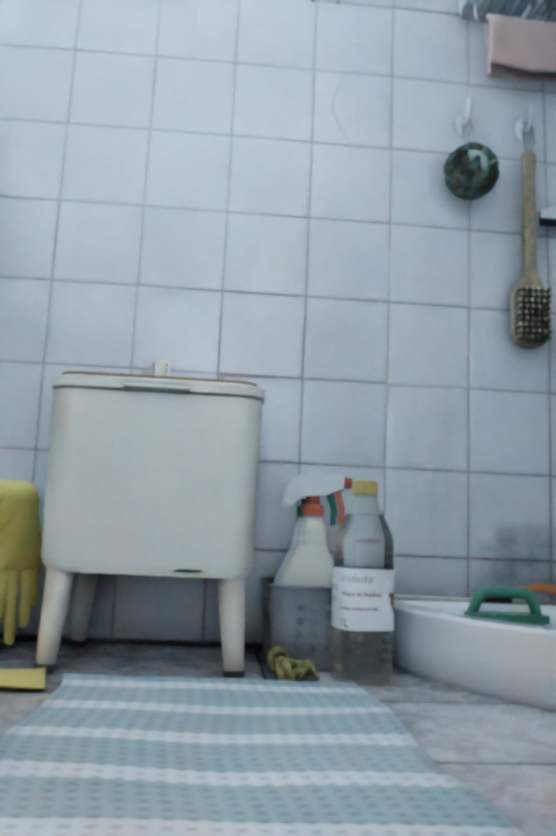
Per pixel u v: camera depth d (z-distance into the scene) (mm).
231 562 997
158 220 1361
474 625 969
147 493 1001
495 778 606
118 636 1246
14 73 1383
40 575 1251
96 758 582
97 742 627
